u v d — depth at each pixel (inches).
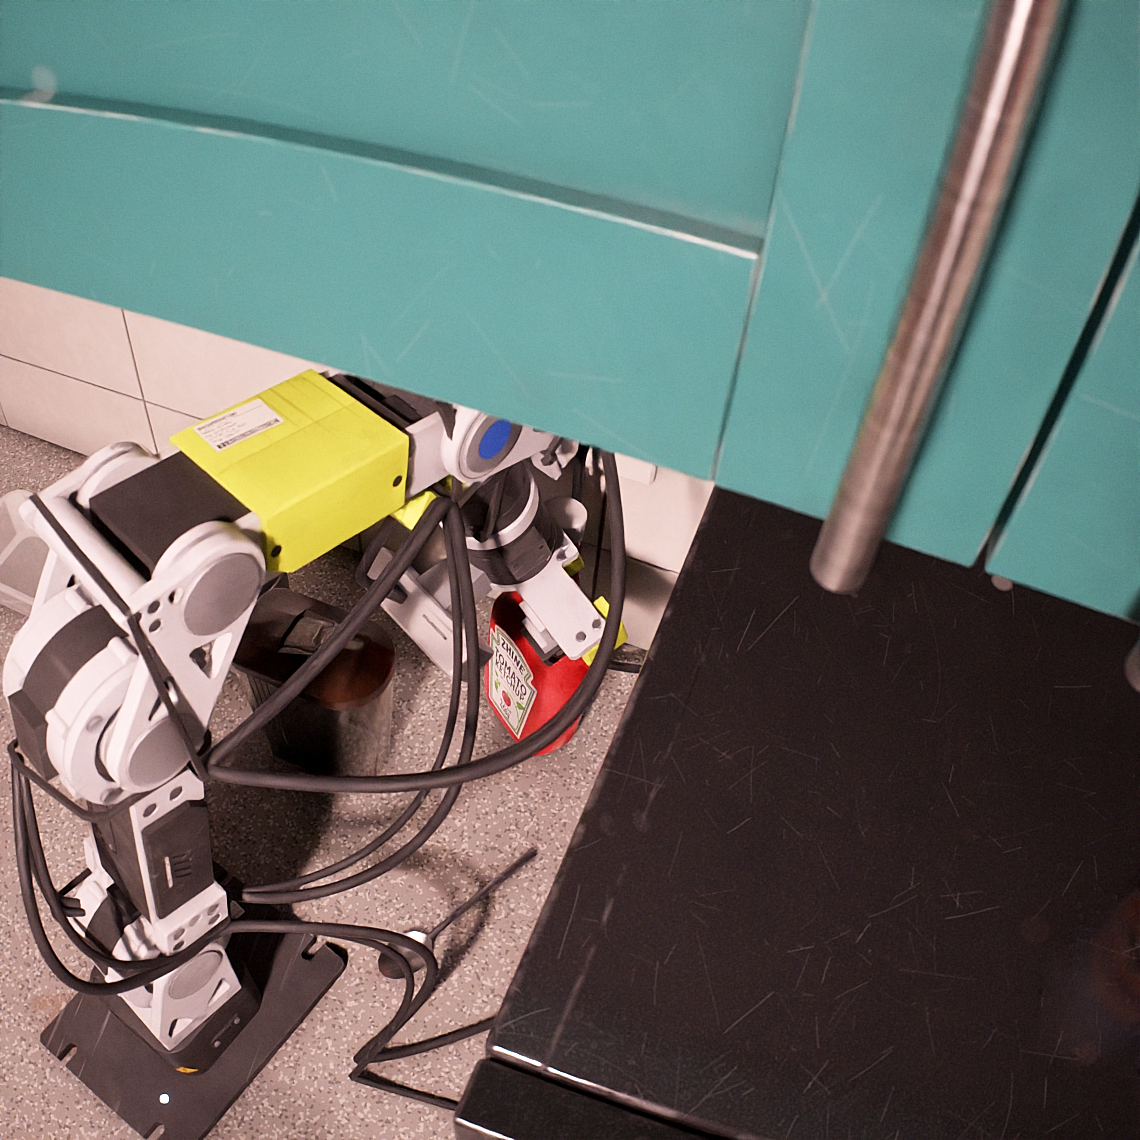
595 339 10.39
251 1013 25.59
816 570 9.13
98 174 10.98
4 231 12.17
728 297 9.52
